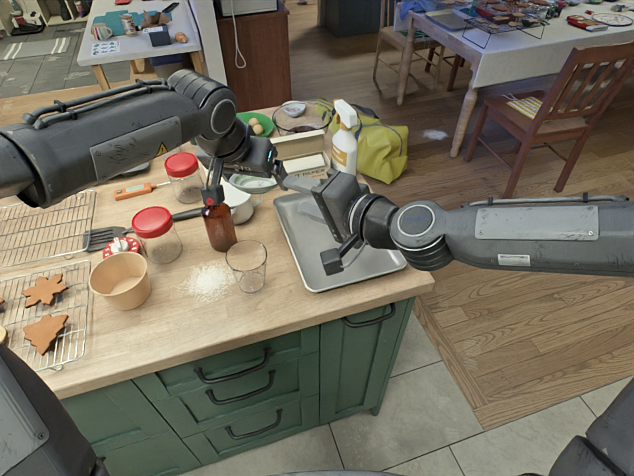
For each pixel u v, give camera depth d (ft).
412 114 10.347
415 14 8.532
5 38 15.306
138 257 2.699
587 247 1.132
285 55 8.656
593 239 1.116
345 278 2.798
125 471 3.770
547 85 11.350
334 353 3.309
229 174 2.230
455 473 4.490
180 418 3.269
